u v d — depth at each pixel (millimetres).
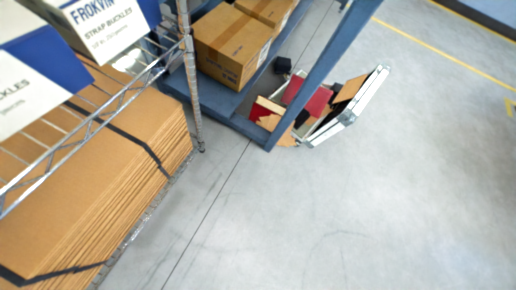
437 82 1623
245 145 1033
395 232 988
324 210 965
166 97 564
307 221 926
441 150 1296
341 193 1022
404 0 2180
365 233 955
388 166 1156
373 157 1163
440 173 1210
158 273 735
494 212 1162
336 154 1121
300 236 891
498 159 1366
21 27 211
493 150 1396
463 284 941
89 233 460
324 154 1105
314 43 1527
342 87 1079
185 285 735
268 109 873
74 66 261
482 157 1343
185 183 893
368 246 931
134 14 319
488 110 1593
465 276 960
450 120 1446
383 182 1101
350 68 1480
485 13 2206
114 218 538
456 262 982
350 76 1440
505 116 1603
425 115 1416
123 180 483
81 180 433
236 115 955
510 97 1743
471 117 1510
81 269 504
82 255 483
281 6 1116
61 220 396
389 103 1396
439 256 978
